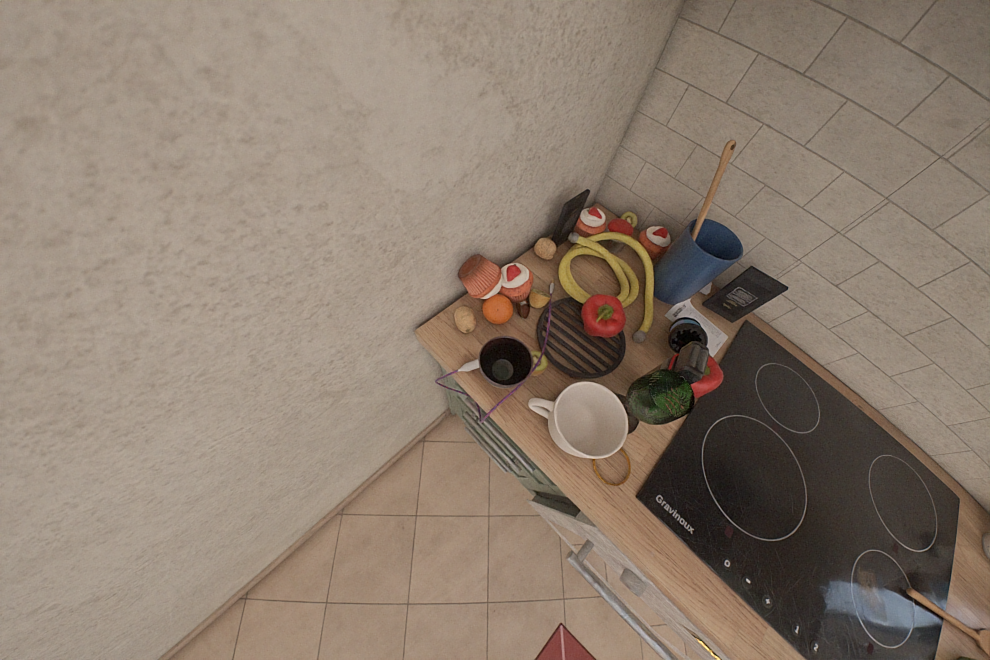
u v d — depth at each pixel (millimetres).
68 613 343
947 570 412
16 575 242
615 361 525
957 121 288
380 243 339
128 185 154
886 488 475
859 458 497
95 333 188
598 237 636
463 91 274
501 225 513
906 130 330
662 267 587
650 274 609
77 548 292
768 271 569
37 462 205
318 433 560
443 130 291
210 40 139
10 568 232
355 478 995
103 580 362
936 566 415
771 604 378
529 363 458
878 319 475
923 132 318
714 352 579
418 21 204
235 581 822
